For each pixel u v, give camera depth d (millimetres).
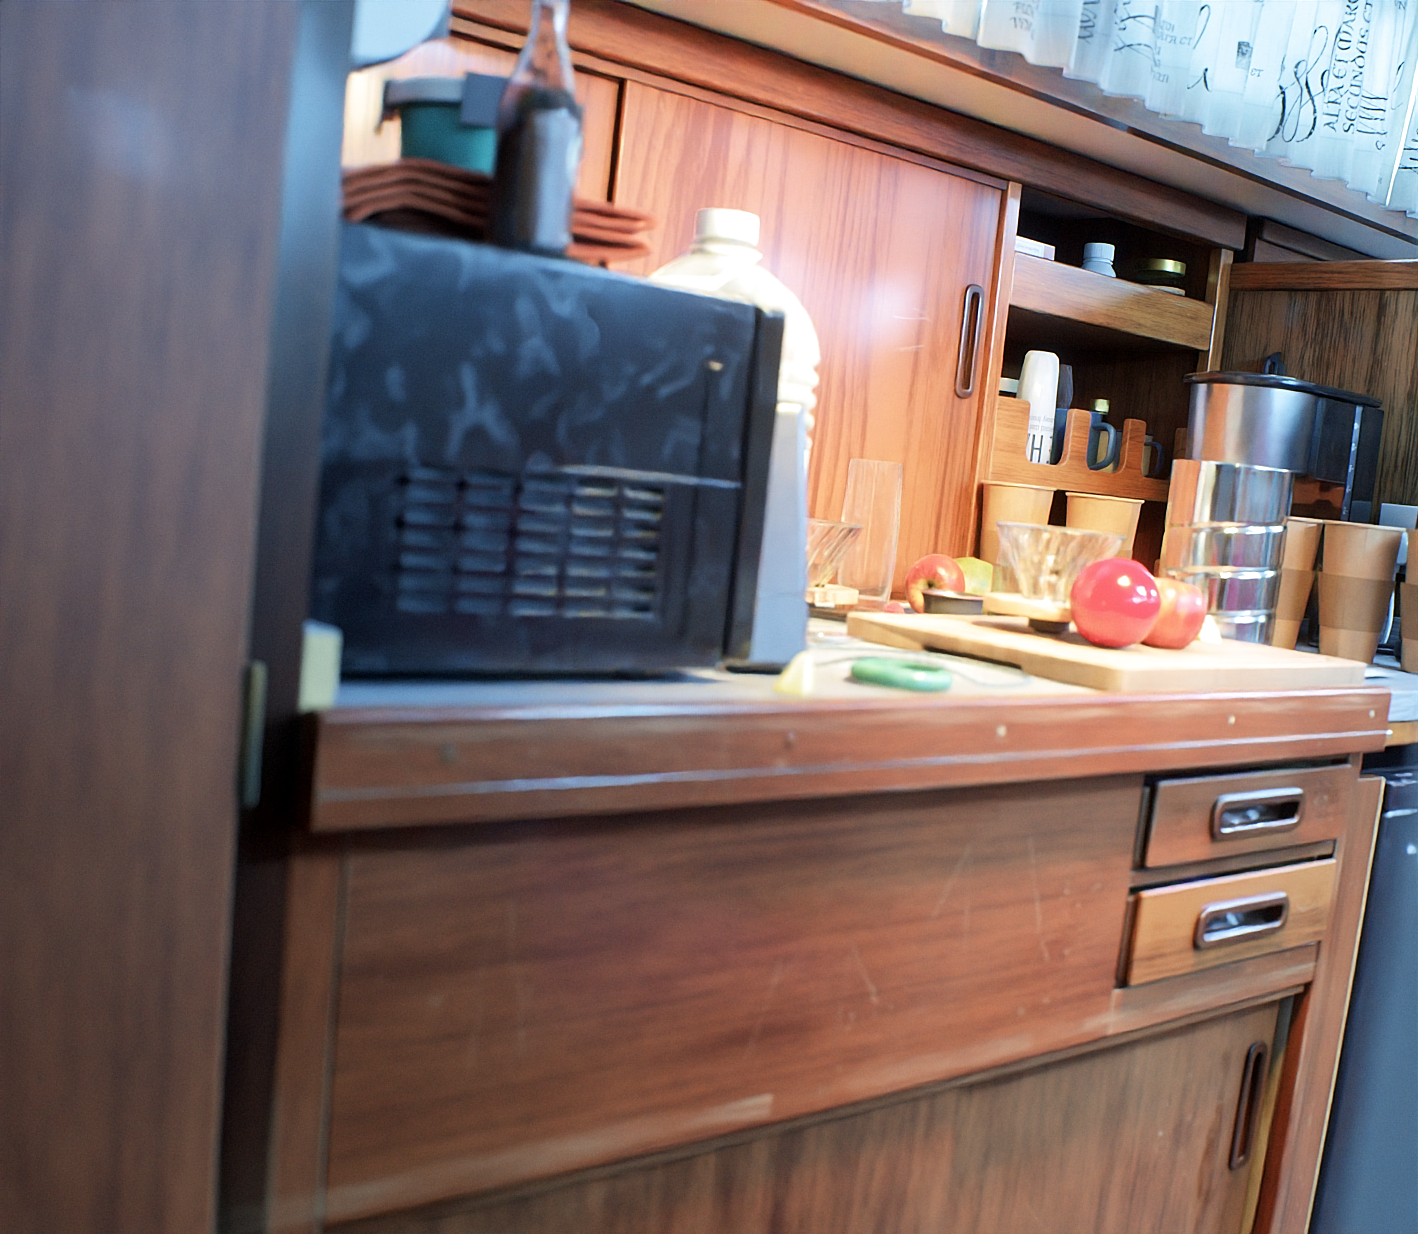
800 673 1008
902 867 1051
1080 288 1994
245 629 711
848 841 1014
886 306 1792
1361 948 1492
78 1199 680
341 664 840
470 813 801
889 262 1786
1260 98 1774
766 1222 1036
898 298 1803
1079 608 1303
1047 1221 1271
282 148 687
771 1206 1037
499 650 902
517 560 914
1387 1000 308
